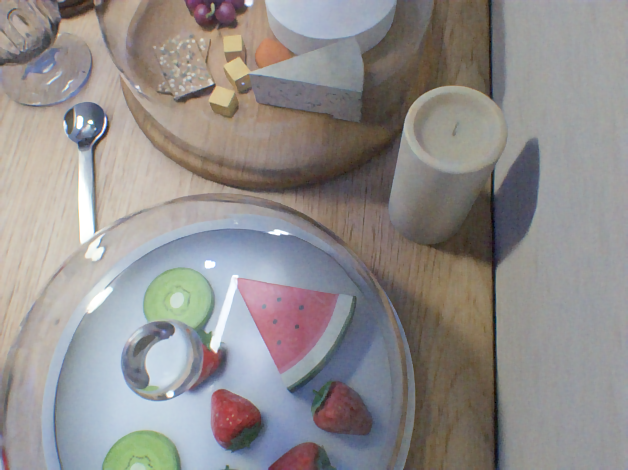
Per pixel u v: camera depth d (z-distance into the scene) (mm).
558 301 265
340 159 406
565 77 282
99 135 434
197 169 410
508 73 401
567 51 282
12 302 390
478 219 401
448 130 306
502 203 387
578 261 245
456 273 386
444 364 363
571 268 253
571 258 254
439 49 460
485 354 364
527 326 309
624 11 220
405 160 312
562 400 250
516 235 346
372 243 397
